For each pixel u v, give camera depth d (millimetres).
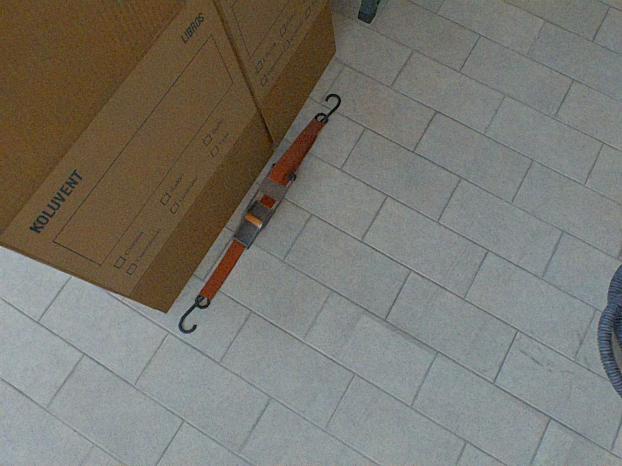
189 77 549
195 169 648
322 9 780
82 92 430
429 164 844
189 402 732
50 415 726
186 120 581
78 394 735
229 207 790
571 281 786
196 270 790
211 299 769
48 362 748
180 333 761
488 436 720
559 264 794
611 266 793
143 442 716
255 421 725
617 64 902
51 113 412
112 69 447
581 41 916
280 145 853
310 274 788
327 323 766
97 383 740
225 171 724
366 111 873
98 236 537
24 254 456
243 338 759
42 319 767
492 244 803
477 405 732
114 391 736
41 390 736
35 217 447
